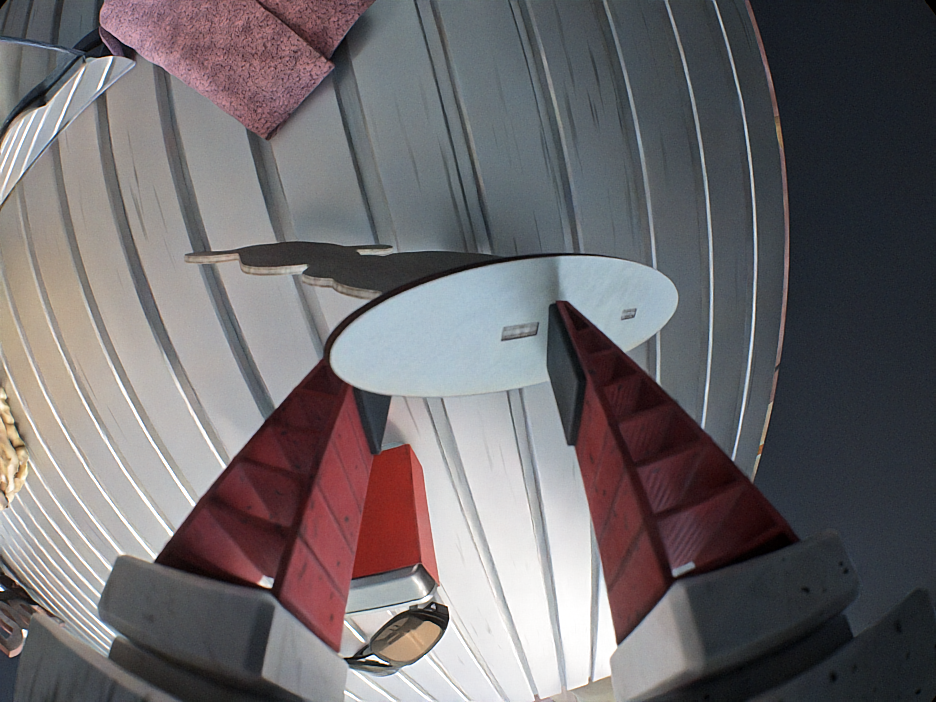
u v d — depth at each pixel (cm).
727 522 5.1
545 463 26.0
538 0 14.7
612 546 5.7
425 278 7.5
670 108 17.9
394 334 7.3
